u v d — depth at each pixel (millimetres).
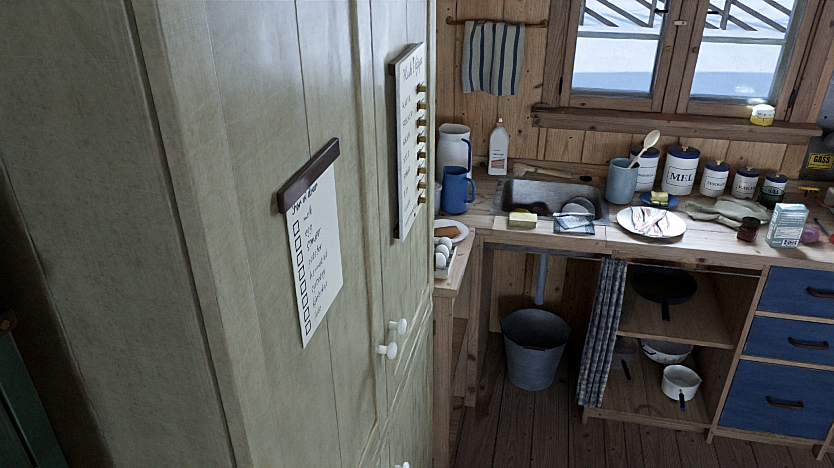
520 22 2229
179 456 635
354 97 849
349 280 914
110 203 487
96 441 656
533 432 2382
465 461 2258
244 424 596
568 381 2645
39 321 578
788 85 2136
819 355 2038
